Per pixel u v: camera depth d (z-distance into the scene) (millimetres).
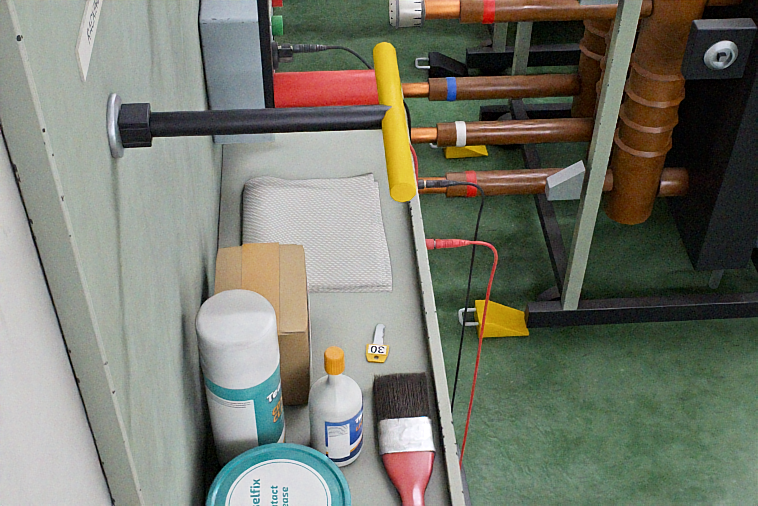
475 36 3061
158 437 697
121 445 587
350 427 931
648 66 1939
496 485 1973
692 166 2142
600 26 2256
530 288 2339
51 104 445
